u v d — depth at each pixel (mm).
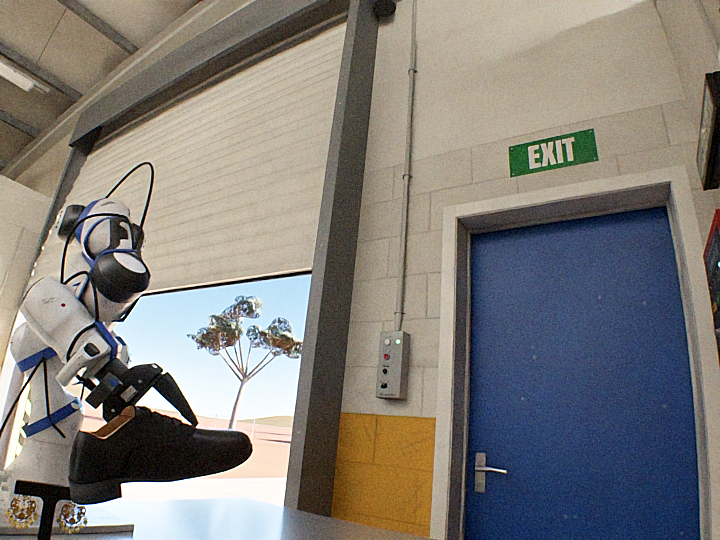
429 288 1914
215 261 2419
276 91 2923
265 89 2986
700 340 1308
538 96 1942
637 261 1642
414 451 1702
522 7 2165
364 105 2439
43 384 840
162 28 4586
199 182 2911
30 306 662
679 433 1377
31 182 5760
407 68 2452
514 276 1893
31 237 4117
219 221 2571
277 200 2344
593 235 1768
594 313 1668
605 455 1481
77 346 666
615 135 1691
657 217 1651
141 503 1117
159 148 3557
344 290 2068
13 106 5508
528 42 2071
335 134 2224
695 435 1348
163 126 3713
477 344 1880
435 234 1989
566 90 1875
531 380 1712
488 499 1638
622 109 1708
